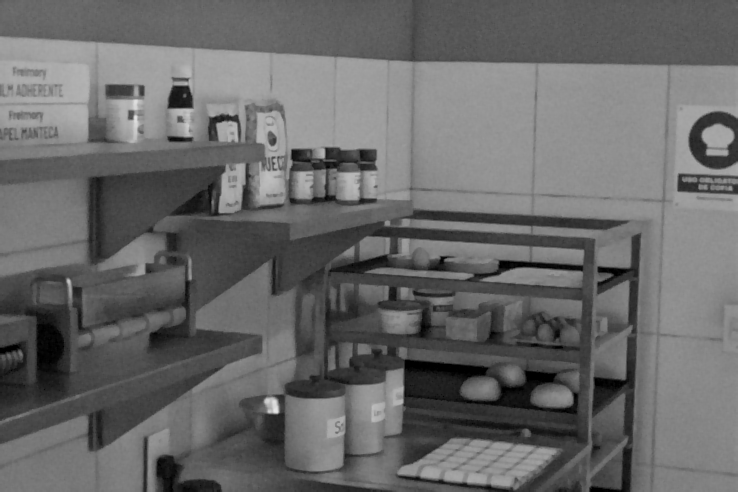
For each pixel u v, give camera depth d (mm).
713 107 3589
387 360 3002
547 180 3764
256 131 2826
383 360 3001
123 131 2357
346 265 3388
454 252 3876
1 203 2278
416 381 3491
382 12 3668
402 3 3788
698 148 3612
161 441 2749
